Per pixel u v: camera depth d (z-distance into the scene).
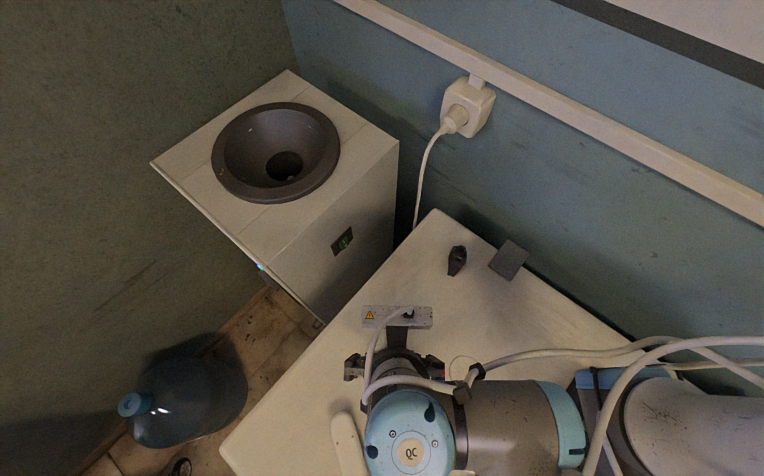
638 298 0.595
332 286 0.780
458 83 0.488
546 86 0.425
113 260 0.725
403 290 0.578
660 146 0.379
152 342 1.009
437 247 0.616
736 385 0.588
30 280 0.611
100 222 0.649
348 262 0.765
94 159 0.573
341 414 0.467
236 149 0.565
